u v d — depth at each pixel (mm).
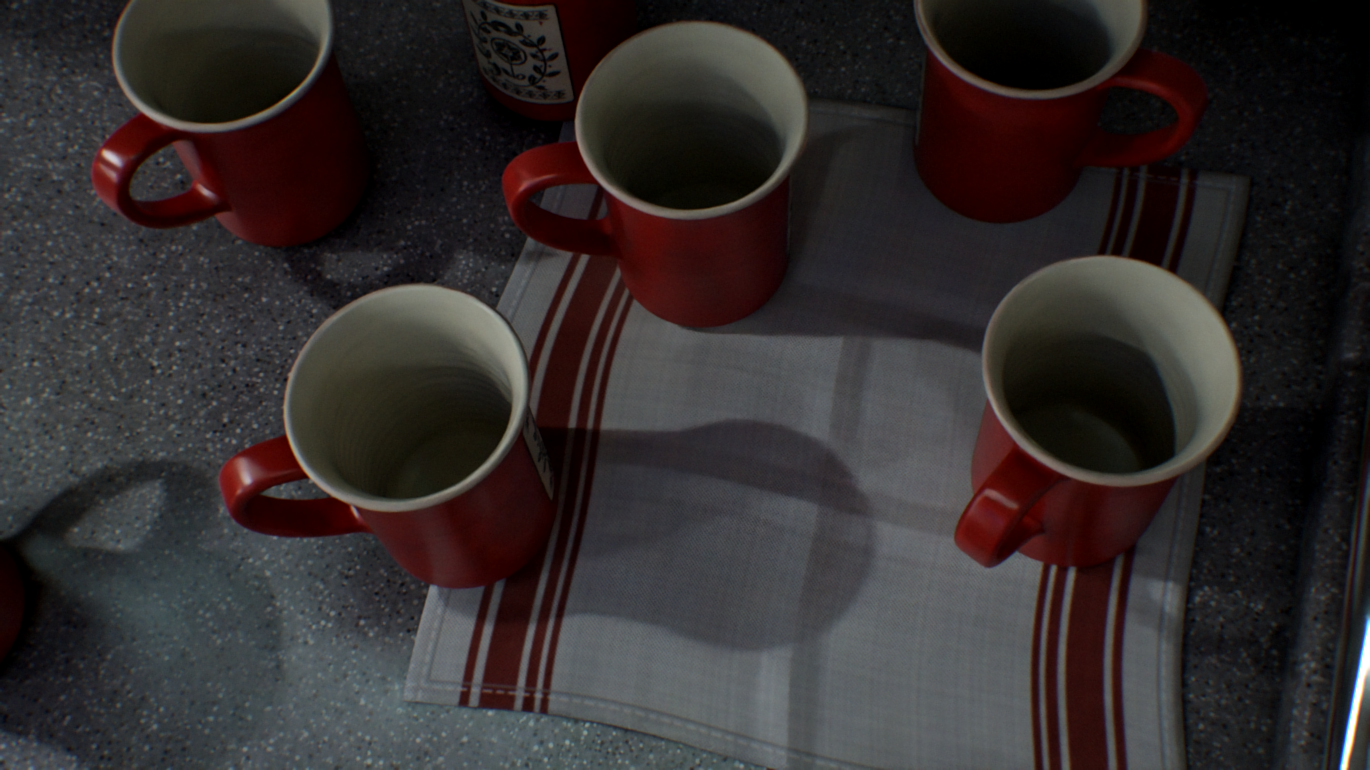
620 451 732
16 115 824
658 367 747
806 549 709
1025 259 759
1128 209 766
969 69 775
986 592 696
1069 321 658
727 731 678
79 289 781
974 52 765
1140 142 715
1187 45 802
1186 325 631
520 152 799
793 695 683
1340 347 704
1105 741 668
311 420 636
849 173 783
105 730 694
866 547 707
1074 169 742
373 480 701
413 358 676
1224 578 694
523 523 677
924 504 714
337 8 840
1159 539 701
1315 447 708
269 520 654
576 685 689
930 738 673
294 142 715
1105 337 668
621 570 709
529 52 751
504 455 612
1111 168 775
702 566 708
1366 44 797
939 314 750
